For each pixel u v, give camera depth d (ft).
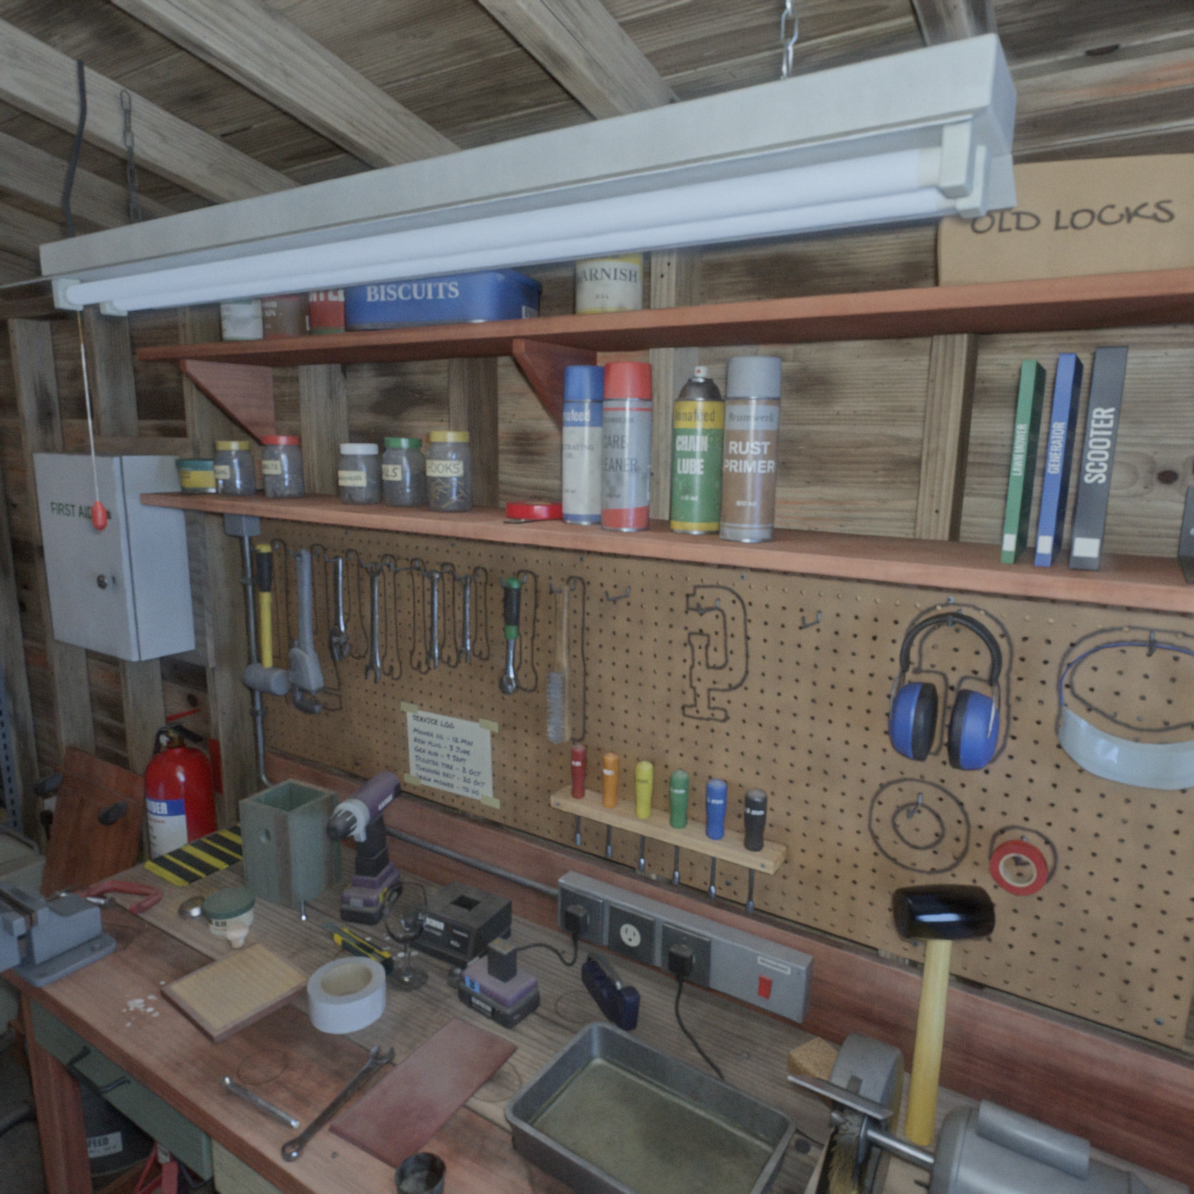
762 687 3.944
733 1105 3.477
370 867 4.983
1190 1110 3.250
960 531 3.737
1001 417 3.580
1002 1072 3.623
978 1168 2.642
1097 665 3.176
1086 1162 2.536
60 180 5.243
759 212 2.279
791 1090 3.729
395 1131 3.432
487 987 4.130
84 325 7.364
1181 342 3.206
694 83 3.674
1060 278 2.506
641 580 4.213
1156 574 2.642
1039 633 3.267
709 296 4.205
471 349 4.224
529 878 4.969
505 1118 3.552
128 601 6.053
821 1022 4.063
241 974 4.387
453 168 2.516
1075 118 3.020
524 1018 4.162
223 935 4.807
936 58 1.783
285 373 6.037
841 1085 2.837
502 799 4.975
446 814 5.289
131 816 7.101
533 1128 3.264
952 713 3.279
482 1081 3.729
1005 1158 2.646
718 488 3.523
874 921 3.823
